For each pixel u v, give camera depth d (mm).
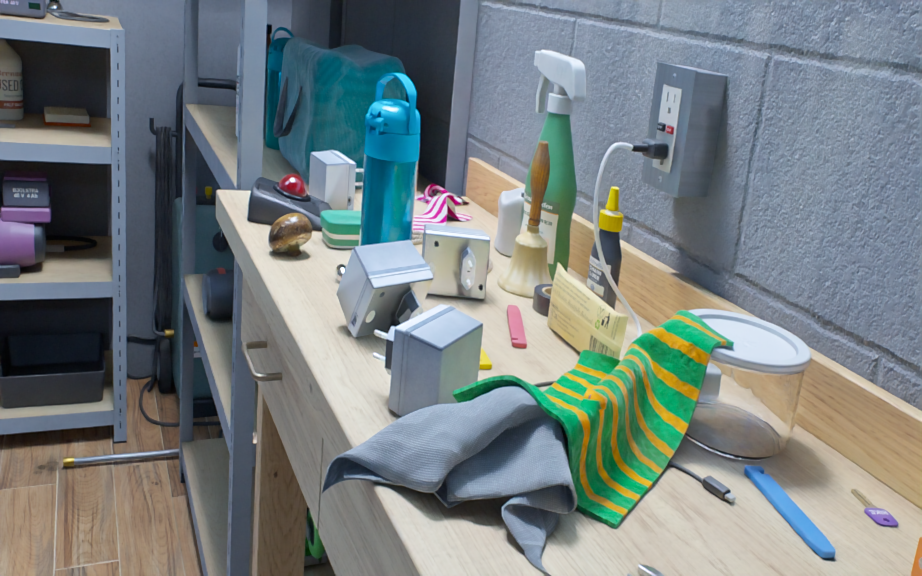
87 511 2261
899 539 673
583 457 658
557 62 1127
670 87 975
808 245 854
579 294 929
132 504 2316
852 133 804
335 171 1325
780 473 747
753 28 919
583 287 929
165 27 2751
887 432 751
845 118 811
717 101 960
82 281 2429
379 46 2065
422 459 628
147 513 2289
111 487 2374
